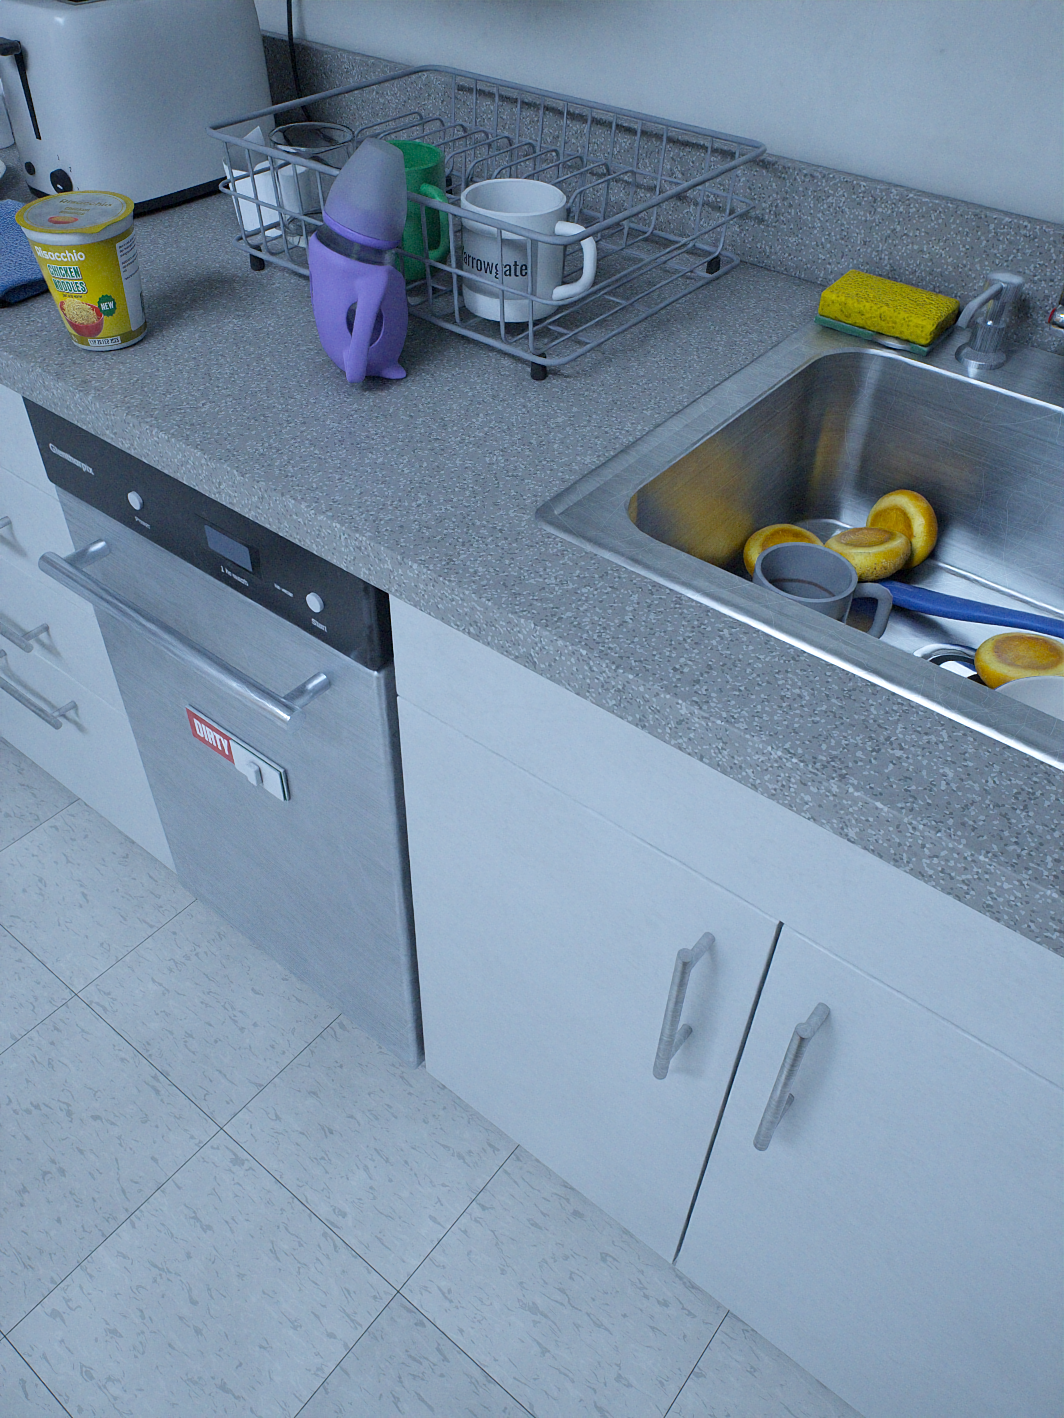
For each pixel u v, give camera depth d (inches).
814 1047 31.20
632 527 29.63
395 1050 51.99
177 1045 57.27
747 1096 34.94
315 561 32.89
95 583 39.81
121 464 37.38
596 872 33.48
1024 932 21.95
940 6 35.39
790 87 39.68
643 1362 46.95
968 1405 36.63
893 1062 29.28
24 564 49.82
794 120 40.21
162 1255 49.68
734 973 31.73
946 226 38.12
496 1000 42.98
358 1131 54.11
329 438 32.89
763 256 42.98
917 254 39.24
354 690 35.92
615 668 25.54
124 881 64.93
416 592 28.93
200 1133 53.86
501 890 37.90
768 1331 43.54
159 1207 51.22
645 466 31.94
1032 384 36.29
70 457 39.50
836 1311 38.98
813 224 41.04
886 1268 35.22
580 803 32.19
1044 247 36.53
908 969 26.94
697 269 43.03
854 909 27.01
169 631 37.91
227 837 50.86
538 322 37.37
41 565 40.96
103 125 42.82
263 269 42.07
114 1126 54.02
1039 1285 30.52
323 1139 53.78
